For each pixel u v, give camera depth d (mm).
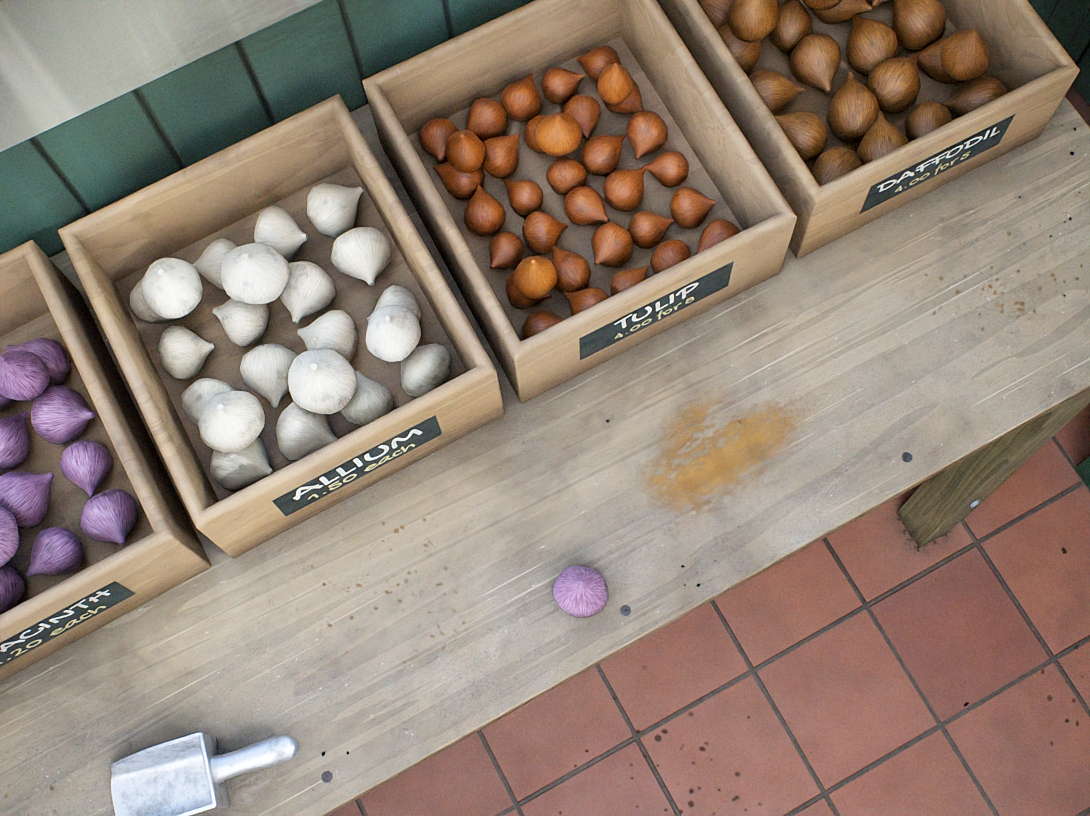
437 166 1180
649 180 1197
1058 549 1941
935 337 1153
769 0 1150
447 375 1116
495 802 1850
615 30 1234
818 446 1125
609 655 1076
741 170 1112
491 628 1083
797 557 1949
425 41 1213
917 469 1116
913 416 1131
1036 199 1193
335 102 1119
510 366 1088
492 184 1200
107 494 1069
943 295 1166
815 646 1906
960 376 1141
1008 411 1130
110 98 1066
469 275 1067
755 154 1094
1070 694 1874
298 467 1017
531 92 1186
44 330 1167
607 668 1905
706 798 1843
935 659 1896
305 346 1155
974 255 1177
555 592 1065
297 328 1160
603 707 1887
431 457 1132
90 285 1071
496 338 1088
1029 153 1208
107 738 1064
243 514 1030
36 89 1015
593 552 1101
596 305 1055
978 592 1924
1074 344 1148
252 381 1102
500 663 1074
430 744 1055
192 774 1050
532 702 1892
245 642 1085
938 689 1882
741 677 1895
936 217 1190
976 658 1894
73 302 1123
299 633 1086
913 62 1182
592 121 1189
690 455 1126
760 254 1108
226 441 1042
